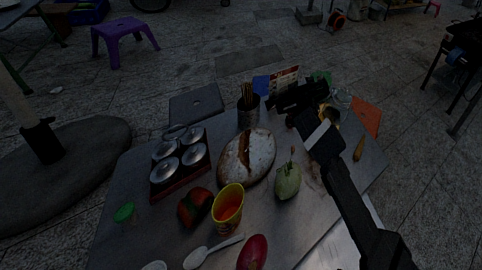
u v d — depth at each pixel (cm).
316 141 36.4
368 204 68.8
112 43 140.2
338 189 33.3
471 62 151.8
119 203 54.6
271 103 92.0
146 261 47.1
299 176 63.2
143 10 211.9
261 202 60.9
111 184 57.7
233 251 51.2
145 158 64.8
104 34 138.4
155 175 55.8
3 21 104.6
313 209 62.0
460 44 158.2
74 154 89.4
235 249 51.6
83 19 177.4
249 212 58.4
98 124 102.4
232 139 70.8
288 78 93.1
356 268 55.1
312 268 53.5
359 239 30.4
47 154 82.9
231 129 78.8
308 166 72.6
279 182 61.2
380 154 82.1
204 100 108.7
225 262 49.4
